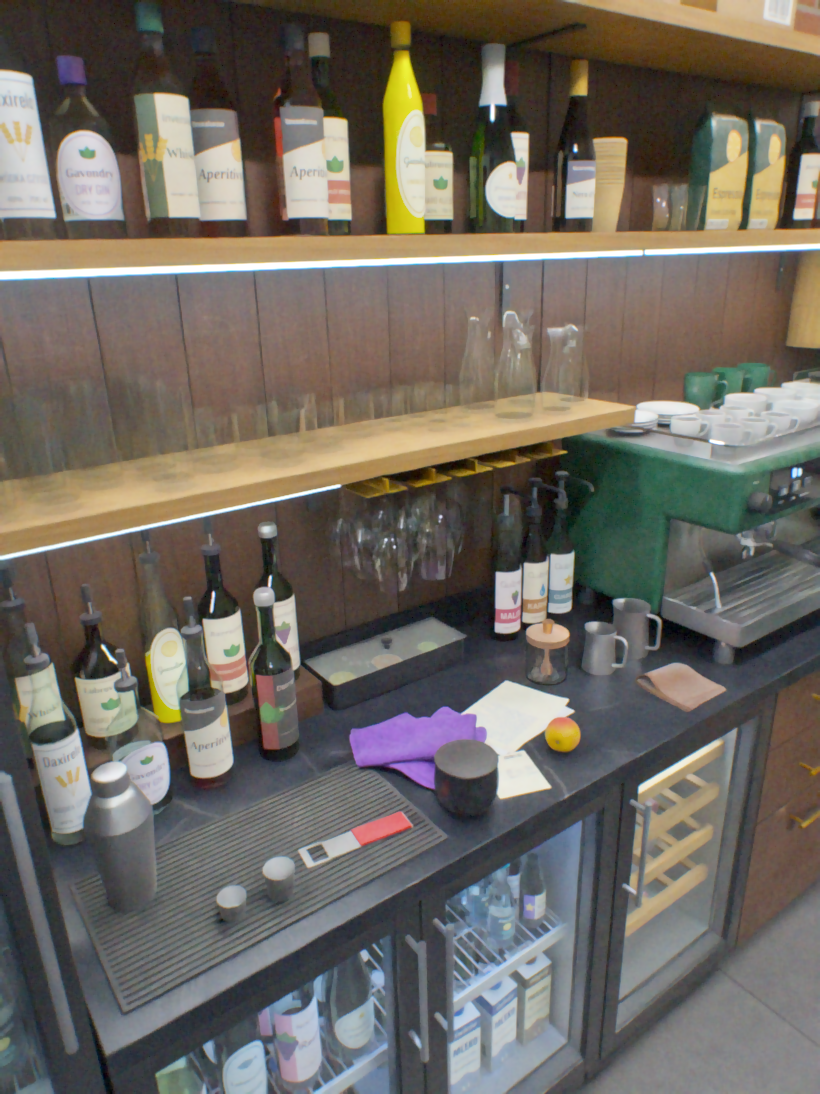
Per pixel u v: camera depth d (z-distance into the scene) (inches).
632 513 68.64
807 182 78.78
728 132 69.12
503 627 70.25
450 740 54.28
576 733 54.69
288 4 48.85
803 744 73.00
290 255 43.83
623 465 68.22
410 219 51.47
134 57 46.07
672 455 64.25
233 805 51.09
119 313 49.50
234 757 55.98
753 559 76.20
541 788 51.85
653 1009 69.88
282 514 60.44
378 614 68.89
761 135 71.80
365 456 51.50
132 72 46.22
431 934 47.95
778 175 74.64
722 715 60.43
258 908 42.77
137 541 54.30
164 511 43.68
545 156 65.67
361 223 57.54
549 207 67.24
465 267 64.05
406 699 62.62
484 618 75.99
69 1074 34.31
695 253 80.06
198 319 52.52
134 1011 37.29
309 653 65.17
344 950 43.73
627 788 56.70
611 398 78.70
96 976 39.17
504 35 57.33
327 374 59.35
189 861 46.24
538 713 60.13
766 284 88.69
